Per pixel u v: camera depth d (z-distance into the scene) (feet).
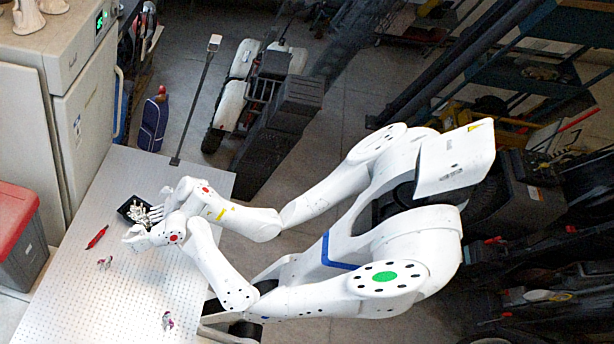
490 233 4.393
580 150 4.451
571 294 3.832
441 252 1.154
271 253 6.010
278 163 5.396
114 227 3.384
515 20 2.578
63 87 2.426
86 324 2.900
